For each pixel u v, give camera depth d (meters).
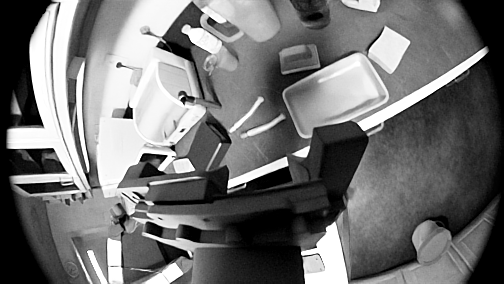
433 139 0.593
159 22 0.365
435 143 0.582
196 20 0.425
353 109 0.264
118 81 0.491
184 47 0.528
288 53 0.282
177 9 0.352
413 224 0.644
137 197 0.056
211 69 0.453
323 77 0.288
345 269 0.262
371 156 0.889
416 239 0.550
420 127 0.662
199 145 0.426
